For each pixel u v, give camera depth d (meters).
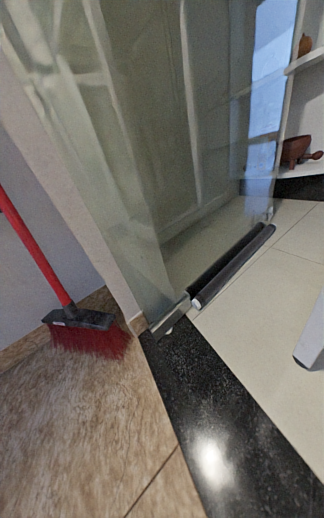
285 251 0.622
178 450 0.296
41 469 0.329
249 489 0.246
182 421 0.323
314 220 0.729
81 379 0.447
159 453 0.300
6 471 0.342
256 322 0.436
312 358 0.301
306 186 0.863
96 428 0.354
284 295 0.477
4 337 0.512
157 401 0.360
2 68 0.200
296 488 0.237
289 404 0.303
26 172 0.413
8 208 0.333
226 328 0.445
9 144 0.382
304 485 0.237
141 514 0.256
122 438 0.330
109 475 0.297
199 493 0.255
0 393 0.483
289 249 0.625
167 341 0.461
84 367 0.472
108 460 0.311
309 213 0.784
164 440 0.311
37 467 0.333
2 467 0.349
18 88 0.212
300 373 0.333
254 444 0.277
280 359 0.359
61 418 0.388
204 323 0.474
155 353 0.443
